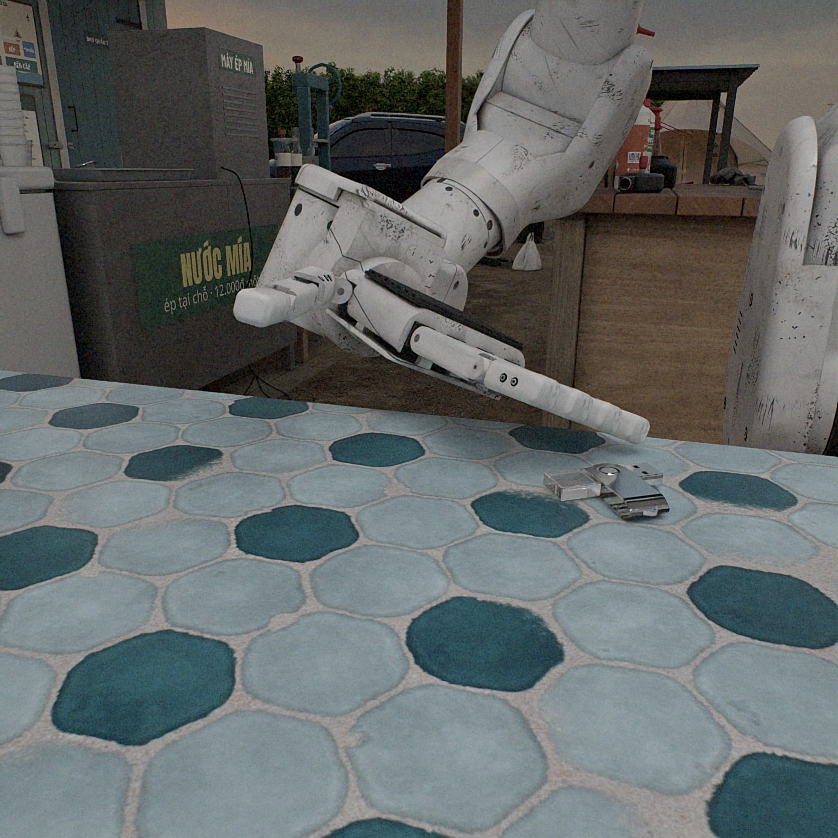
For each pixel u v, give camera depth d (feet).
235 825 0.442
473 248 1.894
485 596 0.681
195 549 0.760
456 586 0.697
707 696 0.555
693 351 5.252
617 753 0.500
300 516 0.833
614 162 8.842
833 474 0.964
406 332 1.095
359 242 1.345
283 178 10.042
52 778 0.475
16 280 6.213
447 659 0.593
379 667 0.583
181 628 0.630
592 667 0.586
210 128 8.737
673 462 0.998
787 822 0.448
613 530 0.808
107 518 0.824
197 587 0.691
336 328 1.395
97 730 0.515
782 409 1.591
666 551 0.765
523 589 0.693
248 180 9.168
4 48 14.197
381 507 0.858
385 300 1.155
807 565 0.741
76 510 0.843
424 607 0.663
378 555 0.751
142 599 0.671
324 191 1.448
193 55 8.515
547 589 0.694
